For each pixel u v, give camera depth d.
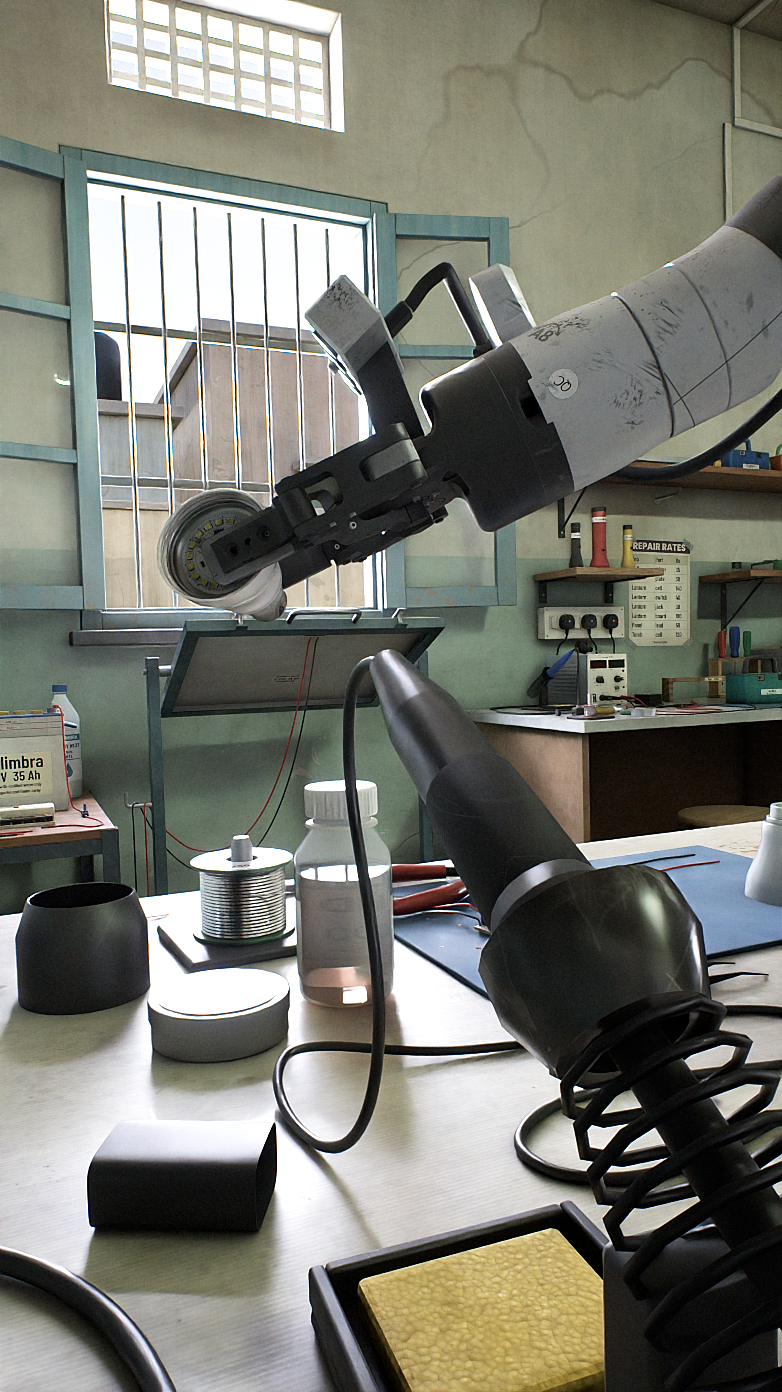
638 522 2.843
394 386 0.421
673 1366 0.125
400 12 2.479
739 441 0.435
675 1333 0.125
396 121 2.485
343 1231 0.245
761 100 2.973
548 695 2.667
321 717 2.462
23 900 2.187
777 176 0.389
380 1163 0.278
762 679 2.458
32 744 1.851
